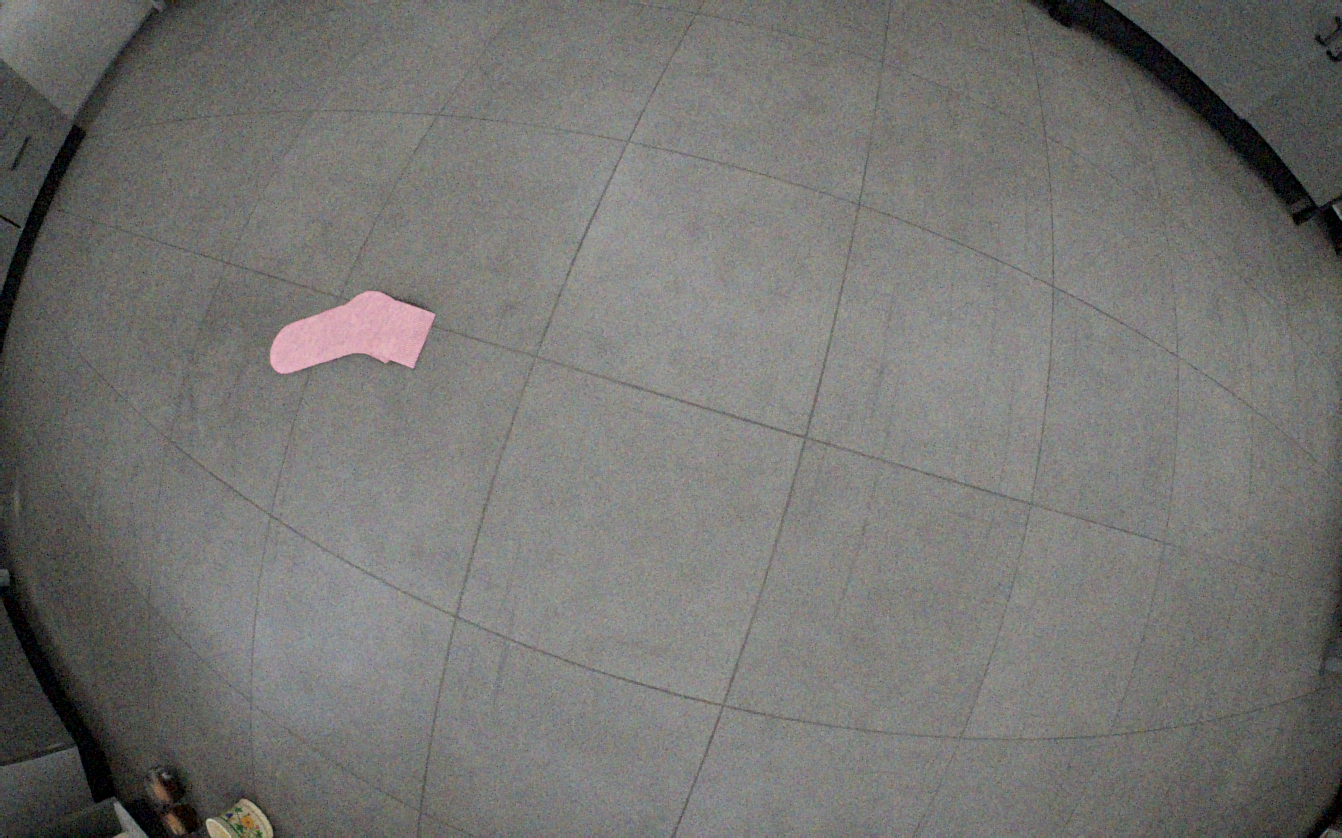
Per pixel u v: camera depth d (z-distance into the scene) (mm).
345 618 485
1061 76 700
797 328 571
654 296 572
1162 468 556
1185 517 542
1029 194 629
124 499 481
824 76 651
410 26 666
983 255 602
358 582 496
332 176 598
